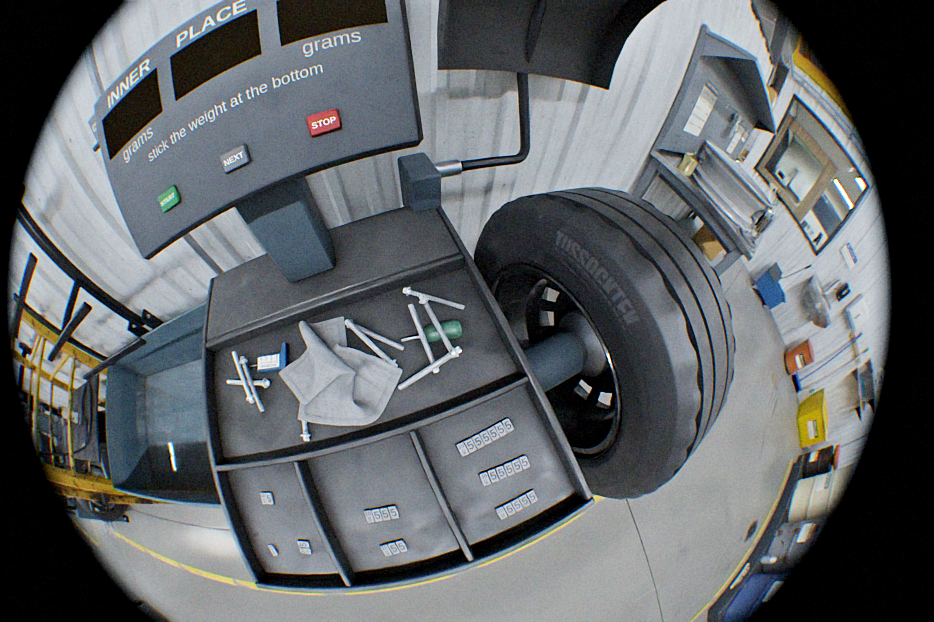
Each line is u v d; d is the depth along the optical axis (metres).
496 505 0.255
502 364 0.357
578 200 0.277
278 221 0.276
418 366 0.353
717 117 0.557
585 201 0.273
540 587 0.585
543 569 0.647
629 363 0.221
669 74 0.415
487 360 0.360
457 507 0.254
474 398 0.332
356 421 0.293
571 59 0.352
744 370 1.091
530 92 0.469
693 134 0.651
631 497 0.243
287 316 0.353
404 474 0.275
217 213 0.191
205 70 0.091
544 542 0.731
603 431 0.375
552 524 0.217
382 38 0.151
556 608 0.487
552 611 0.478
